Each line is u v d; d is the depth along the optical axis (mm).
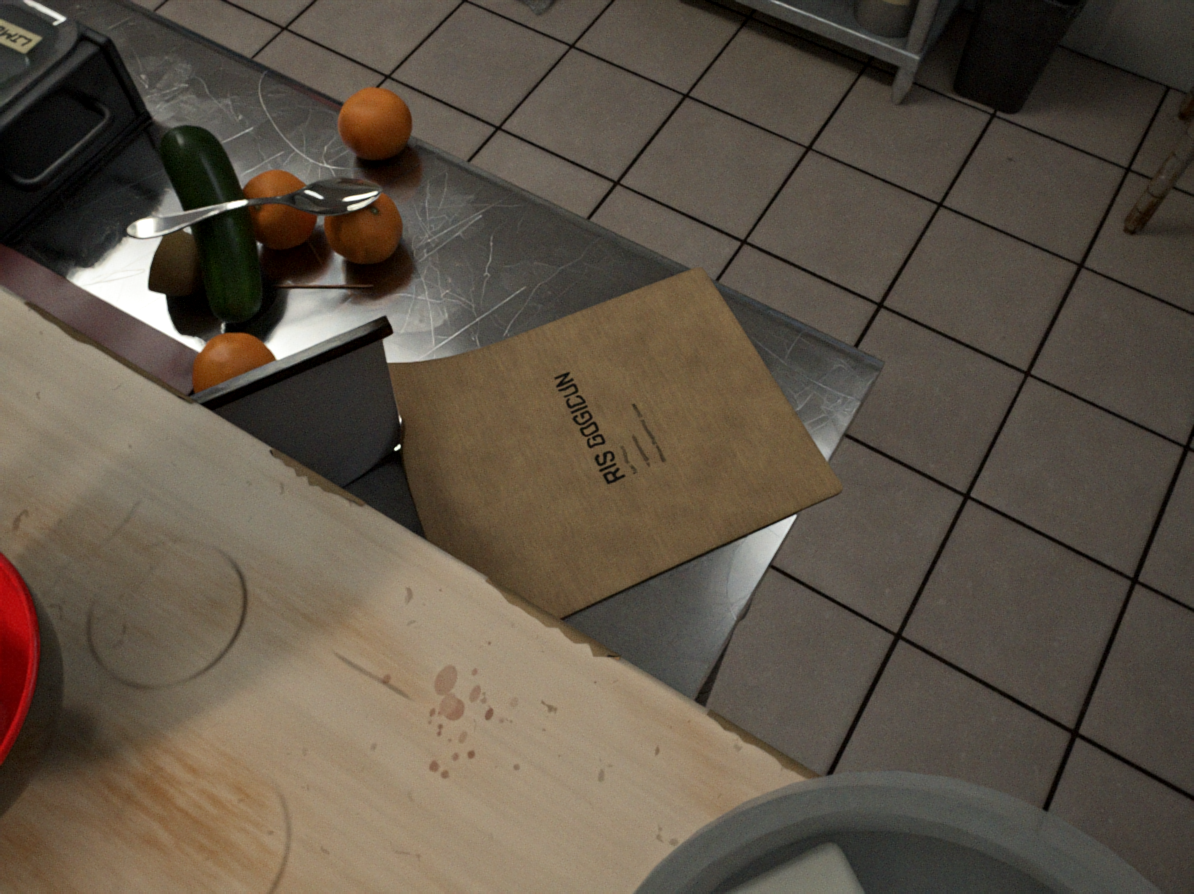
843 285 2087
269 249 818
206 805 373
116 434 446
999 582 1782
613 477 717
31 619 332
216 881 361
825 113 2313
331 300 794
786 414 740
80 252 817
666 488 713
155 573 415
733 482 715
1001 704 1682
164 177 854
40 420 449
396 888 359
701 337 772
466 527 699
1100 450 1904
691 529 698
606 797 374
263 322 785
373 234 770
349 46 2422
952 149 2260
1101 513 1843
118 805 373
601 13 2475
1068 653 1722
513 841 367
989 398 1958
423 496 702
